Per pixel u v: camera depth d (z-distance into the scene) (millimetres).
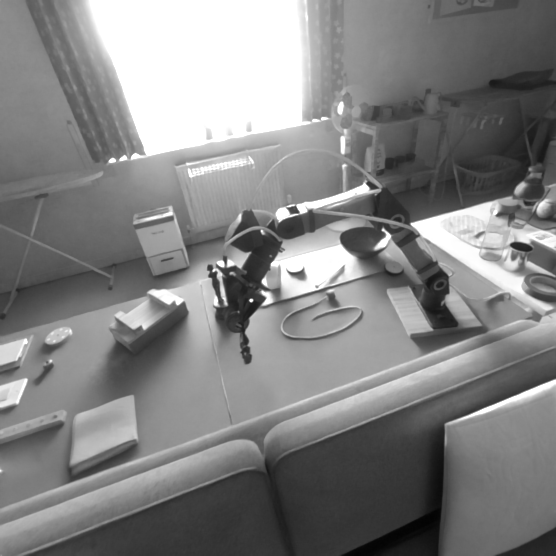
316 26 2269
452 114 3131
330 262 1245
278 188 2903
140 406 832
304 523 627
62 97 2170
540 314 994
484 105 2461
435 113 2681
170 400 836
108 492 578
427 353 858
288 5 2314
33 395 901
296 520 628
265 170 2777
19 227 2517
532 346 709
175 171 2649
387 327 950
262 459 614
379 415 626
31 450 769
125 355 983
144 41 2193
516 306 954
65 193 2488
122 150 2419
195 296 1179
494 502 581
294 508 610
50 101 2163
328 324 989
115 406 821
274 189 2896
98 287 2635
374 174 2766
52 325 1142
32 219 2515
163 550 534
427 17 2589
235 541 574
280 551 666
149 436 762
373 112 2671
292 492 585
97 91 2157
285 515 646
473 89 2960
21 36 1956
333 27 2345
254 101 2671
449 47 2772
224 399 820
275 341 959
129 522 531
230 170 2687
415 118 2619
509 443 554
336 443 596
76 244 2721
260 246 767
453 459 577
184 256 2611
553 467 570
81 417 804
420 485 696
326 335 952
